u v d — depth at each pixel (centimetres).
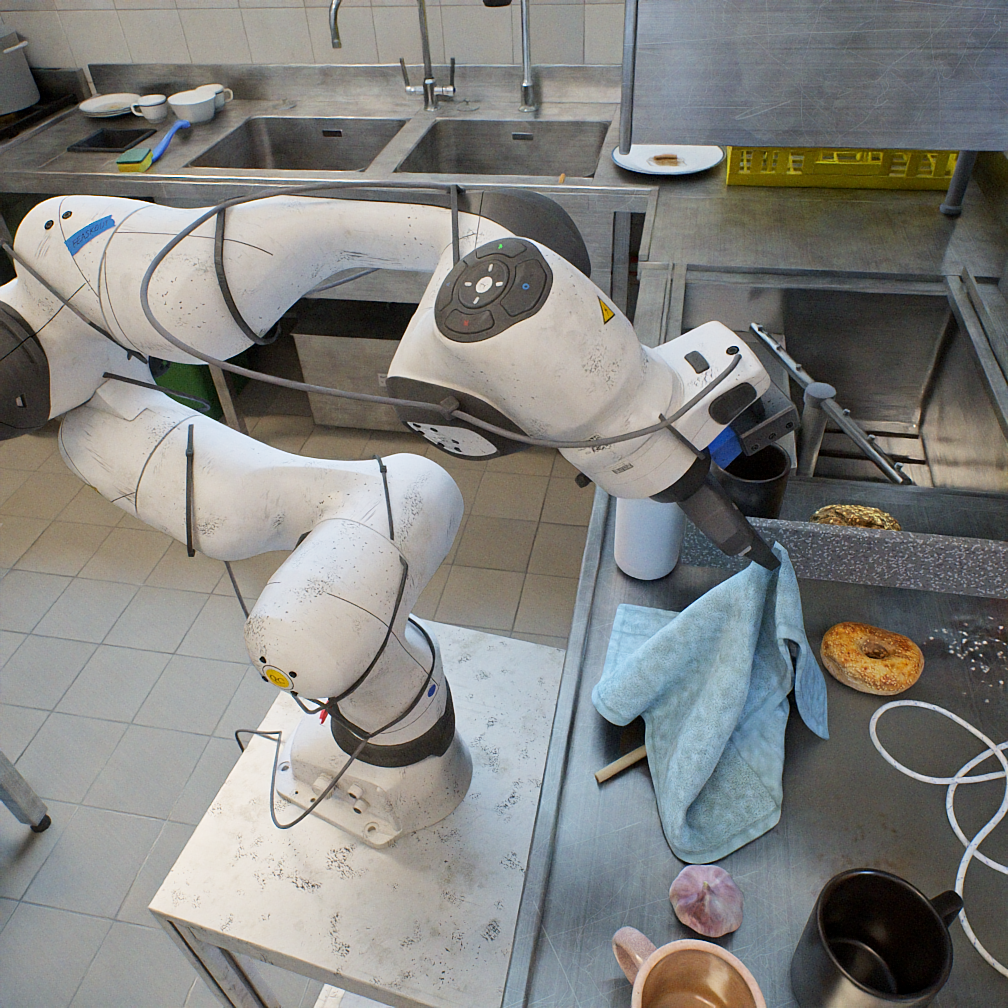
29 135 238.9
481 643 108.5
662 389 49.8
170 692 196.4
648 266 161.7
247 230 57.7
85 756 184.3
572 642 89.6
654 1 75.8
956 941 66.8
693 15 75.9
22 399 64.0
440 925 82.0
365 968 79.4
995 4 71.0
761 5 74.4
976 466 133.1
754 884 71.0
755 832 73.9
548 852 72.3
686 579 97.9
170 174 206.5
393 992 77.8
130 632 211.1
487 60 239.8
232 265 57.5
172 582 223.9
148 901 159.5
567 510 238.2
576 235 55.0
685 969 62.3
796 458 131.0
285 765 95.5
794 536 86.8
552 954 67.5
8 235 230.8
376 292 216.7
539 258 44.0
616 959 67.0
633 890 71.1
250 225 57.9
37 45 262.8
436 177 200.7
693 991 64.1
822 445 163.2
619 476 52.1
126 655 205.5
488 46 237.3
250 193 204.8
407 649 73.2
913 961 61.7
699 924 66.1
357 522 69.3
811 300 154.1
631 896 70.7
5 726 191.3
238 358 287.9
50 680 200.8
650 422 49.5
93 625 213.5
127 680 199.7
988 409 130.4
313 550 67.2
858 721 82.4
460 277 45.9
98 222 58.3
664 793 74.2
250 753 97.7
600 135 229.2
